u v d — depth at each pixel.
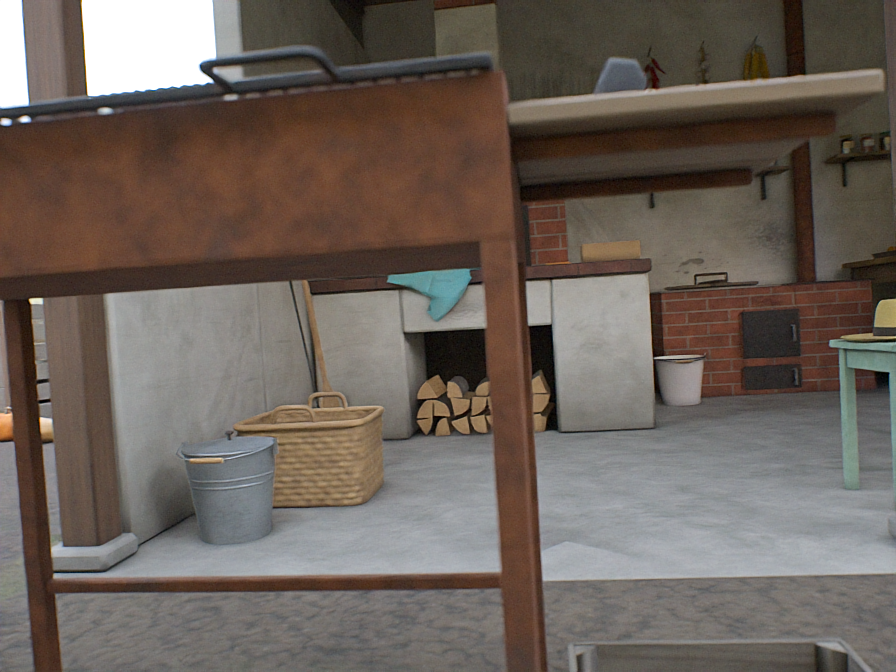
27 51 1.857
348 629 1.435
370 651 1.334
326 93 0.680
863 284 4.364
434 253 0.772
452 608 1.508
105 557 1.859
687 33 5.173
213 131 0.695
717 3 5.140
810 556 1.667
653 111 0.647
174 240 0.704
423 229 0.674
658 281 5.267
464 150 0.667
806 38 5.078
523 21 5.309
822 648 0.958
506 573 0.678
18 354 1.132
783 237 5.151
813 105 0.650
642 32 5.211
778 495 2.194
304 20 3.868
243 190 0.694
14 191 0.722
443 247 0.710
